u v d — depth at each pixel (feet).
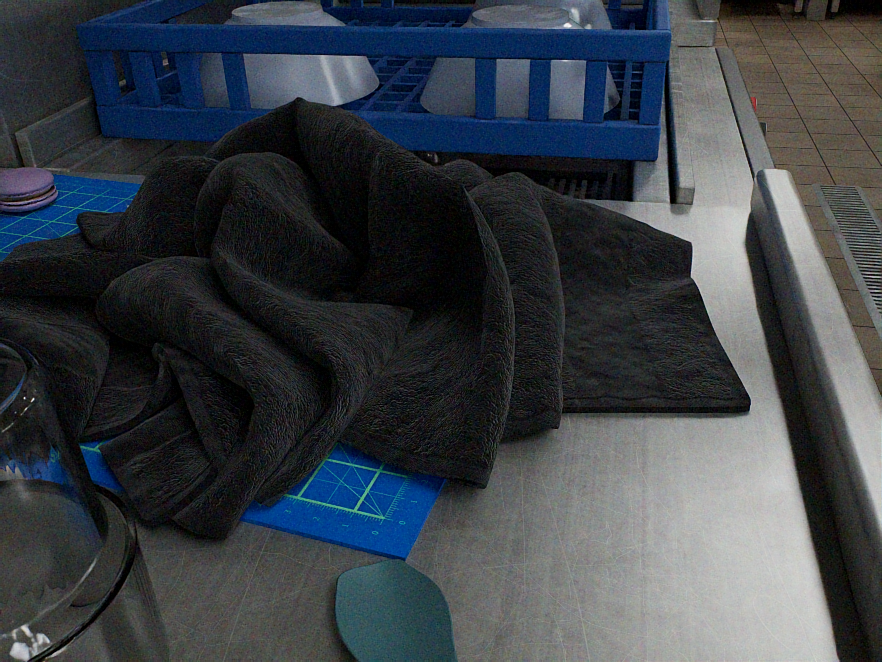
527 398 1.201
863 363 1.173
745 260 1.670
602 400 1.257
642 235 1.626
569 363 1.346
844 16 17.664
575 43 2.059
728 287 1.576
